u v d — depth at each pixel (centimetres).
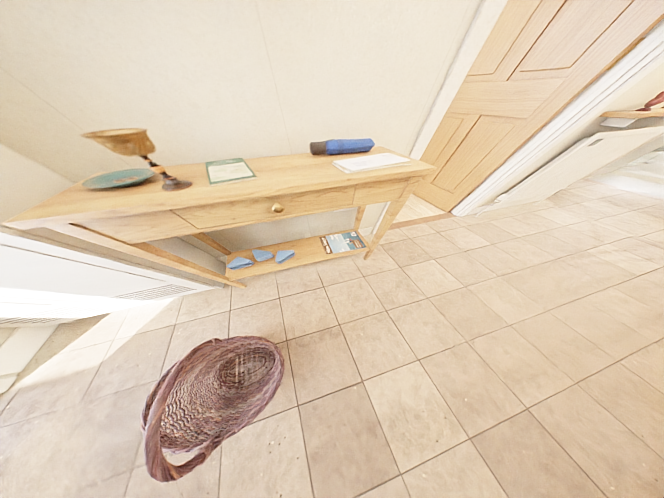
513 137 92.6
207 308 86.8
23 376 66.8
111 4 25.1
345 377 64.9
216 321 81.8
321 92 41.5
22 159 37.0
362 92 43.8
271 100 40.3
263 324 80.3
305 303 87.9
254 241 95.5
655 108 80.6
